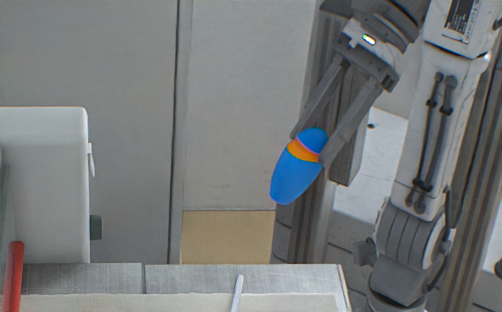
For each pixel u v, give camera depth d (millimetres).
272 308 1441
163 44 1926
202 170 2865
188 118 2758
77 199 1433
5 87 1974
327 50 1643
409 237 1046
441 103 965
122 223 2189
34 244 1480
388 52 1156
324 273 1498
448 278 1755
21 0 1861
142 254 2244
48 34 1906
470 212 1660
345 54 1191
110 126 2037
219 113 2751
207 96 2717
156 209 2168
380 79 1158
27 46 1920
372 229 1924
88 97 1994
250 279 1485
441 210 1051
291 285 1478
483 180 1615
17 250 1455
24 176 1406
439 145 978
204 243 2851
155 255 2246
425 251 1045
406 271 1089
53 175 1406
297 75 2683
